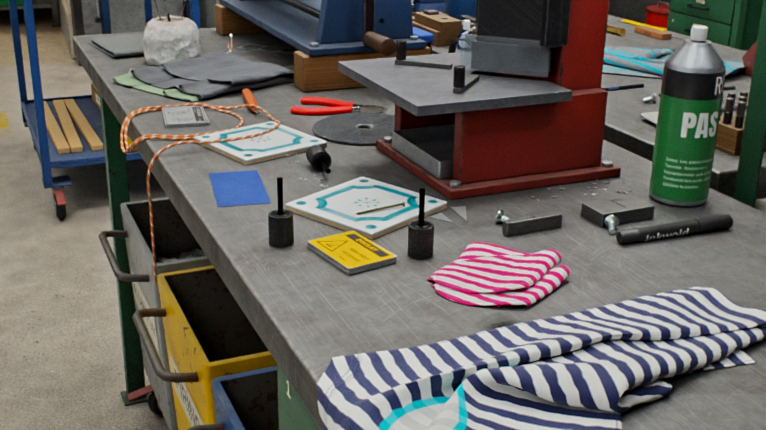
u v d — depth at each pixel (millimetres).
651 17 5233
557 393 704
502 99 1099
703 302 865
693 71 1062
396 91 1117
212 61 1713
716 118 1089
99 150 3438
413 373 755
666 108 1094
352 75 1222
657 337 785
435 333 823
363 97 1574
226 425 1360
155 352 1559
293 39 1646
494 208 1106
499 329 826
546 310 867
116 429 2174
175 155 1271
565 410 710
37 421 2199
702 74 1061
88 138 3503
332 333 820
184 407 1712
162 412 2043
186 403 1680
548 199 1137
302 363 776
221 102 1530
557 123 1171
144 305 1993
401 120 1278
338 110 1472
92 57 1825
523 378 706
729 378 761
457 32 1979
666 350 762
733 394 739
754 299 895
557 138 1178
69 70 5485
